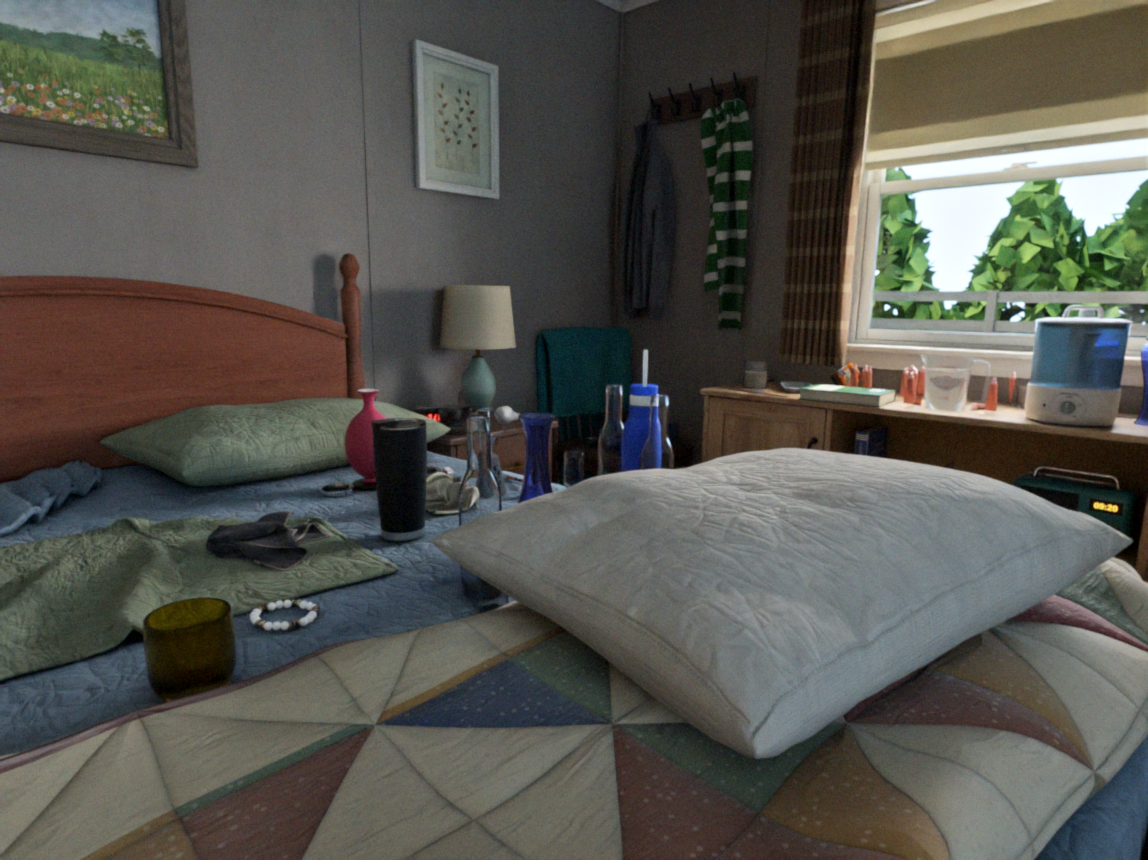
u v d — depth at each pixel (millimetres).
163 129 1732
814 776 495
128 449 1552
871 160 2309
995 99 2055
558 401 2736
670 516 674
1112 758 577
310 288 2066
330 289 2112
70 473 1483
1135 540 1856
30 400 1564
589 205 2883
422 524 1172
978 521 688
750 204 2594
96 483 1447
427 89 2255
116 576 988
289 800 469
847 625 532
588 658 660
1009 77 2026
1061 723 579
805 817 452
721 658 482
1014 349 2130
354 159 2112
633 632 550
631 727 553
